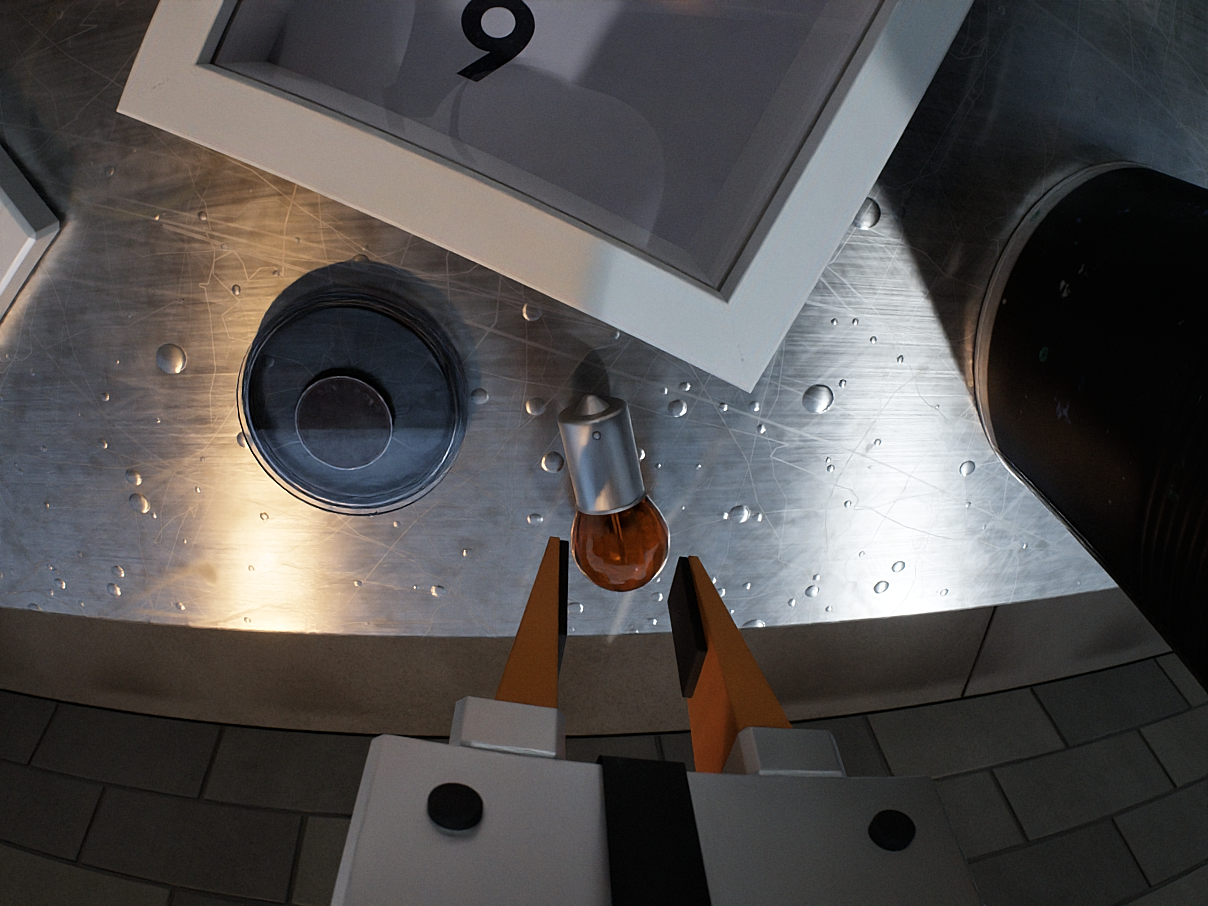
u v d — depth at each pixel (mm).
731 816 86
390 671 1437
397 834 75
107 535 190
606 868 76
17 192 140
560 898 72
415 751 87
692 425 190
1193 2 146
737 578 211
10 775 1205
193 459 183
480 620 210
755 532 205
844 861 80
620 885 72
